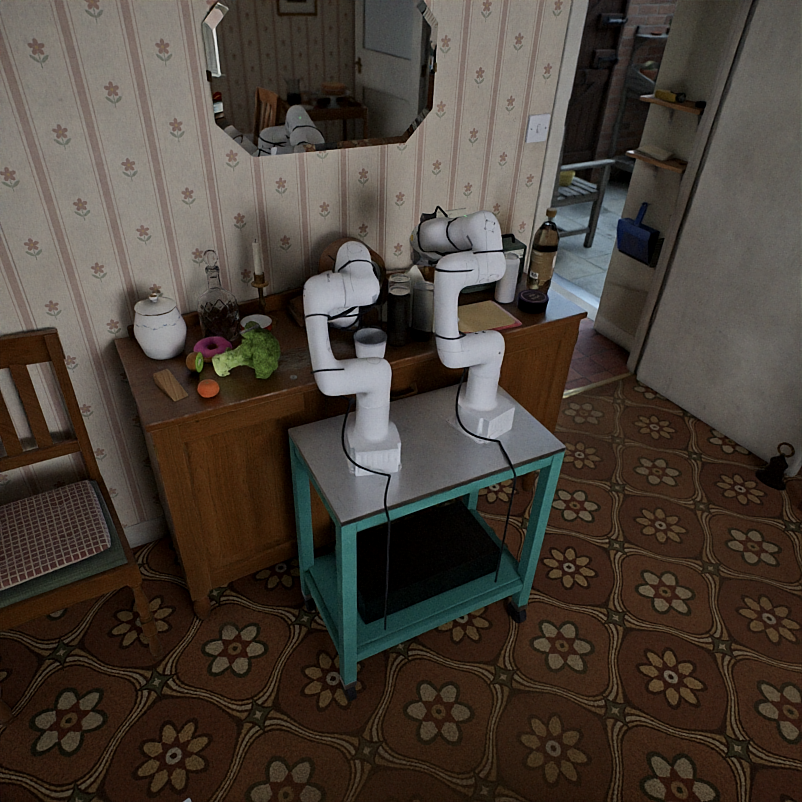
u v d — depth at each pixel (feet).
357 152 6.208
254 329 5.308
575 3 6.452
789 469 8.838
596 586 7.227
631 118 19.296
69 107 4.911
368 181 6.428
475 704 6.050
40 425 5.855
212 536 5.972
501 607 6.942
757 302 8.575
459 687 6.180
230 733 5.753
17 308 5.490
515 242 7.015
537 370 6.985
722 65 8.323
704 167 8.712
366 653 5.727
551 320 6.596
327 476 4.975
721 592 7.241
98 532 5.523
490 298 6.961
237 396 5.282
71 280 5.574
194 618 6.691
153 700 5.976
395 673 6.270
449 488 4.959
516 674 6.314
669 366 10.092
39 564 5.228
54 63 4.730
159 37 4.949
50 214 5.229
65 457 6.450
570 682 6.272
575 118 18.490
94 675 6.158
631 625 6.831
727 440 9.523
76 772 5.466
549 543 7.720
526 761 5.656
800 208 7.806
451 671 6.311
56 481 6.547
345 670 5.706
